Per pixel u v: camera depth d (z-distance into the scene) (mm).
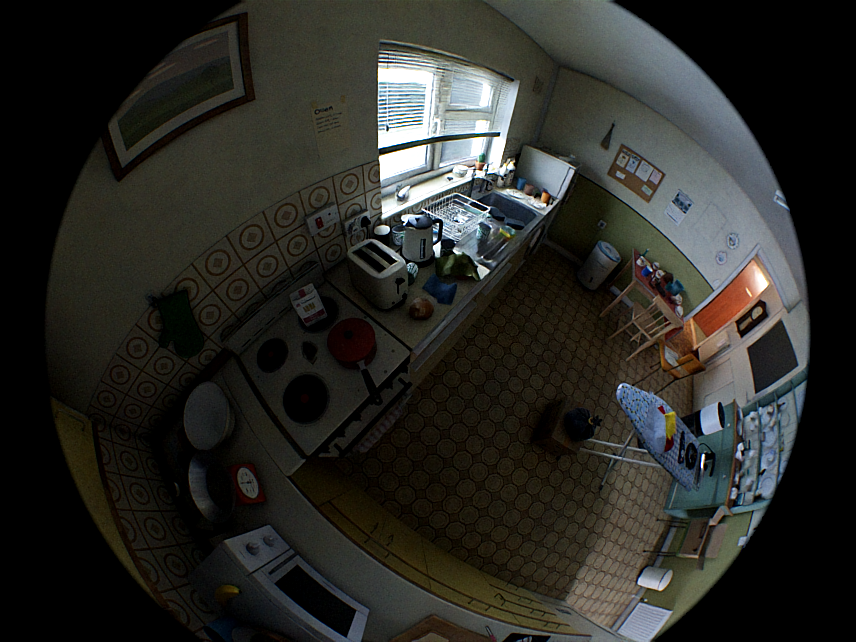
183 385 597
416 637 288
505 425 1605
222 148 323
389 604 386
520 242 1337
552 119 1542
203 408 606
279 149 475
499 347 1942
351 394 775
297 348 843
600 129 1275
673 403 1710
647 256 1838
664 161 986
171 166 223
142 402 402
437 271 1085
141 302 330
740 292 1367
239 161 398
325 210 773
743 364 905
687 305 1663
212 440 564
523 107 1219
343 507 775
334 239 949
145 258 292
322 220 795
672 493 1088
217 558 216
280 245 734
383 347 877
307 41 208
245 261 641
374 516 928
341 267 1072
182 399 597
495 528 1199
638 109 788
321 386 770
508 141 1466
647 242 1739
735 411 745
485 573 921
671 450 676
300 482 684
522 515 1246
